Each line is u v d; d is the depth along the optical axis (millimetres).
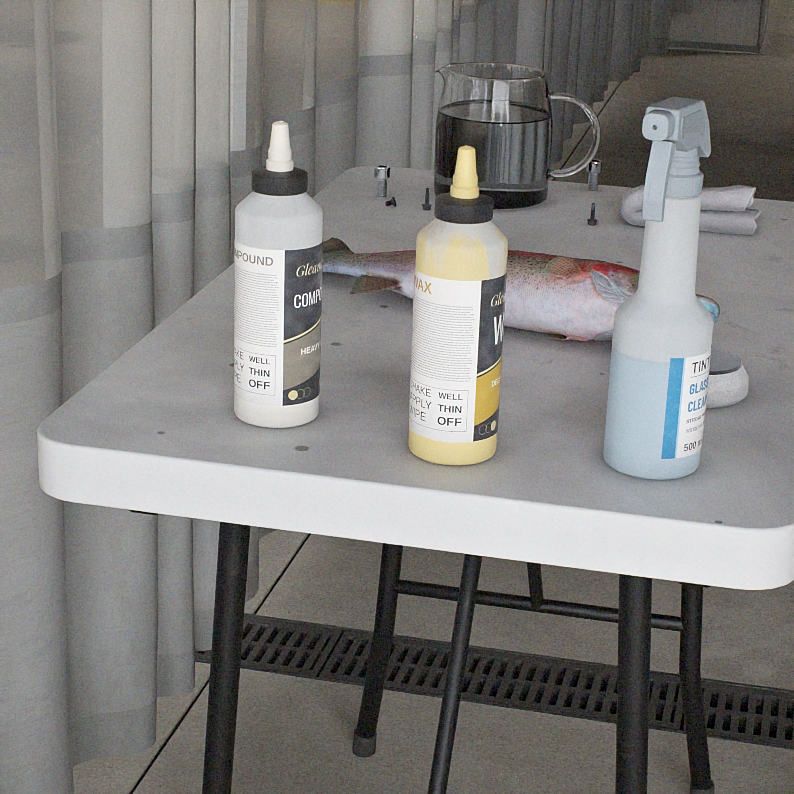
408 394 1393
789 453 1303
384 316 1579
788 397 1416
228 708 1467
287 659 2540
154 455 1258
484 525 1215
